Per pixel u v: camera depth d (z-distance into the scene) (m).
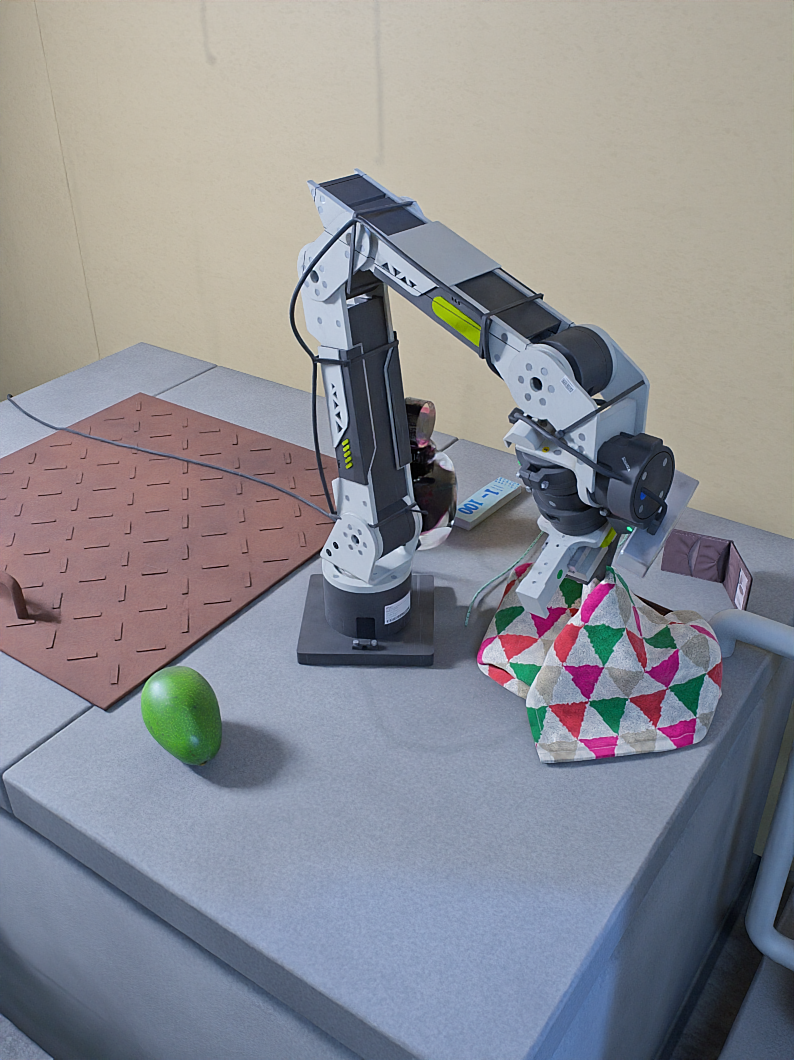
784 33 1.010
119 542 1.240
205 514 1.292
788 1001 1.241
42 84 1.669
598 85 1.141
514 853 0.844
